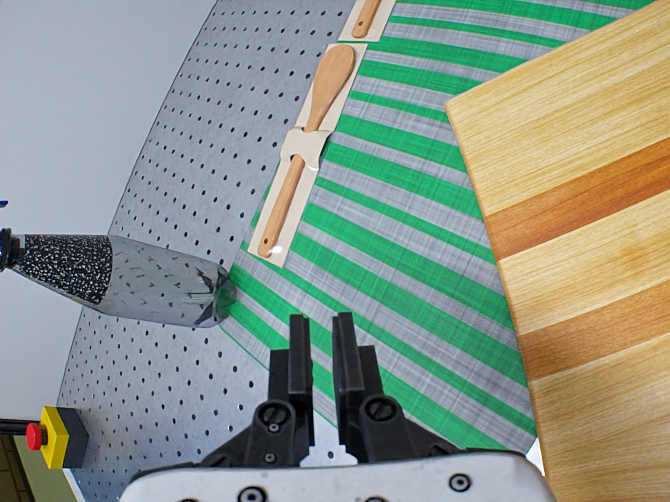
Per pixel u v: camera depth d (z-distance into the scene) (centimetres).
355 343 14.9
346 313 16.3
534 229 24.9
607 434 19.8
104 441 53.8
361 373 13.7
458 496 8.6
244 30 53.8
